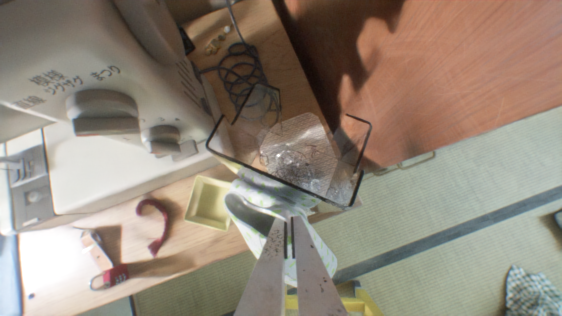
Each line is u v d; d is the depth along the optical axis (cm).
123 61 15.0
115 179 32.3
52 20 12.1
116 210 39.6
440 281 96.4
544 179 101.4
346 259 101.1
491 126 13.3
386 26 18.9
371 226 103.1
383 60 21.1
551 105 10.2
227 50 44.5
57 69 13.5
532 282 90.7
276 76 42.5
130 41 15.8
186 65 28.7
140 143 25.9
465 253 97.8
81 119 16.2
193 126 26.7
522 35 10.3
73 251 38.7
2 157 31.0
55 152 33.9
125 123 17.9
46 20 12.1
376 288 97.8
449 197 103.0
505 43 11.0
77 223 39.7
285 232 13.1
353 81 28.9
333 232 103.8
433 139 18.5
